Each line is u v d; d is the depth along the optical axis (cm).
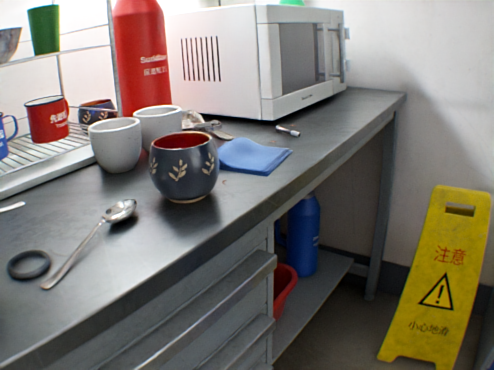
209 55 88.0
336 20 103.5
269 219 58.9
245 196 51.5
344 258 146.8
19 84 78.7
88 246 41.3
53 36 68.4
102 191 56.2
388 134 119.2
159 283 36.7
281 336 110.0
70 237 43.3
